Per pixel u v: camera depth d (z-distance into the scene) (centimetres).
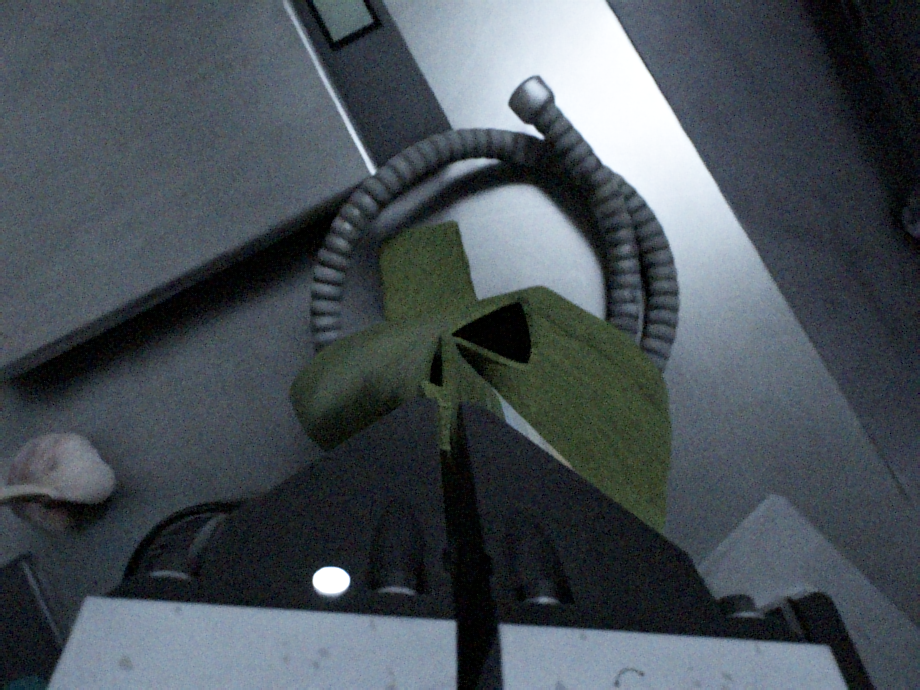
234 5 39.7
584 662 8.0
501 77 42.9
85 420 42.0
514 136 39.6
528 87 37.9
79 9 40.3
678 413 39.7
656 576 9.7
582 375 37.0
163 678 7.2
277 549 9.1
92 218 38.6
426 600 8.6
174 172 38.7
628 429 35.9
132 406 41.9
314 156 38.2
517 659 7.9
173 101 39.2
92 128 39.3
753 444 39.2
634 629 8.6
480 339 36.1
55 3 40.5
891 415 125.1
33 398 42.3
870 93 132.8
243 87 39.0
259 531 9.4
